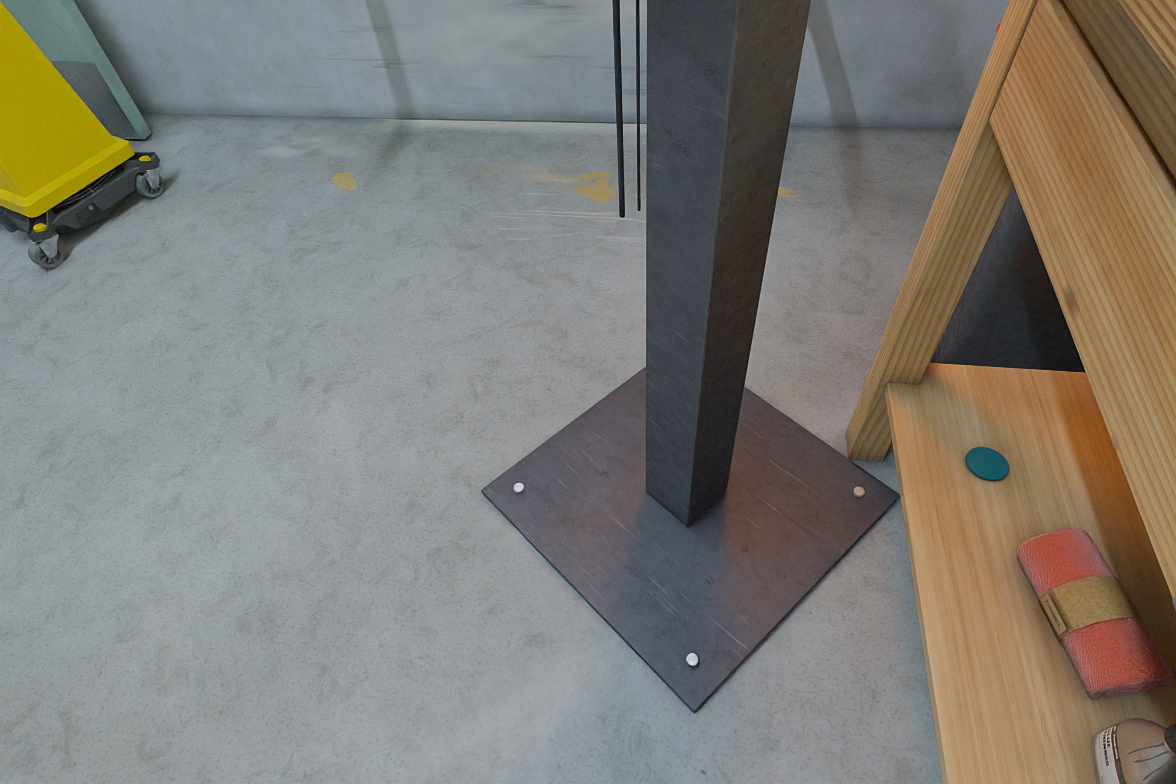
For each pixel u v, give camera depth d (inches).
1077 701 31.22
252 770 39.47
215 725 41.12
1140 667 29.38
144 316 63.95
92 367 60.26
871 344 56.38
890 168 70.91
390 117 83.25
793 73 25.20
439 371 57.47
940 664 32.56
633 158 74.85
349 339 60.44
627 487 48.84
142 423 55.97
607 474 49.61
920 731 38.59
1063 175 23.06
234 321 62.78
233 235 70.75
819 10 67.56
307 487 51.16
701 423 38.01
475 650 42.93
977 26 66.69
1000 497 37.72
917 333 39.60
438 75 78.27
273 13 75.45
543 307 61.42
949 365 43.60
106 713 41.94
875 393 44.00
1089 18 22.93
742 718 39.57
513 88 78.21
